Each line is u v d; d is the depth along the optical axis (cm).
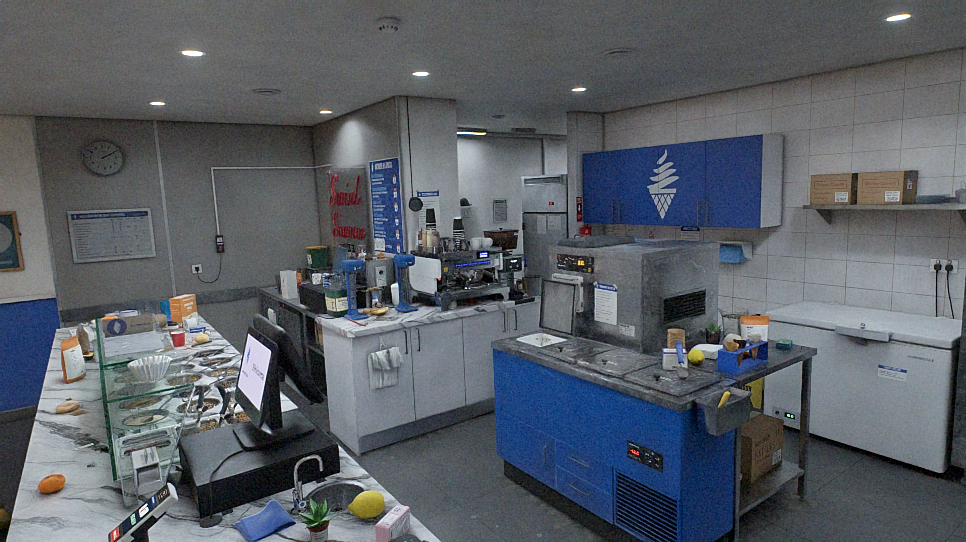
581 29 280.5
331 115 538.3
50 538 152.7
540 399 312.0
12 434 453.3
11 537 153.9
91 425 230.8
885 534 283.3
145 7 225.2
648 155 513.2
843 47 341.1
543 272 640.2
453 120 476.7
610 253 319.2
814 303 425.7
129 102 429.9
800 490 314.7
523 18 258.9
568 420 294.7
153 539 150.4
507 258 465.0
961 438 317.1
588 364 283.9
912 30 307.5
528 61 345.5
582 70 378.0
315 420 457.6
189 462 172.5
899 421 343.5
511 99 485.9
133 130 515.7
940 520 293.0
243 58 311.4
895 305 396.2
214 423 220.2
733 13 263.9
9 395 480.4
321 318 419.9
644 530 261.8
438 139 469.8
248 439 182.9
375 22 256.3
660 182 505.7
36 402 491.5
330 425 434.1
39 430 227.7
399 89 420.1
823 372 376.8
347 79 377.4
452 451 393.1
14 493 358.5
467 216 737.1
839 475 341.3
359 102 470.7
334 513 159.1
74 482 183.4
